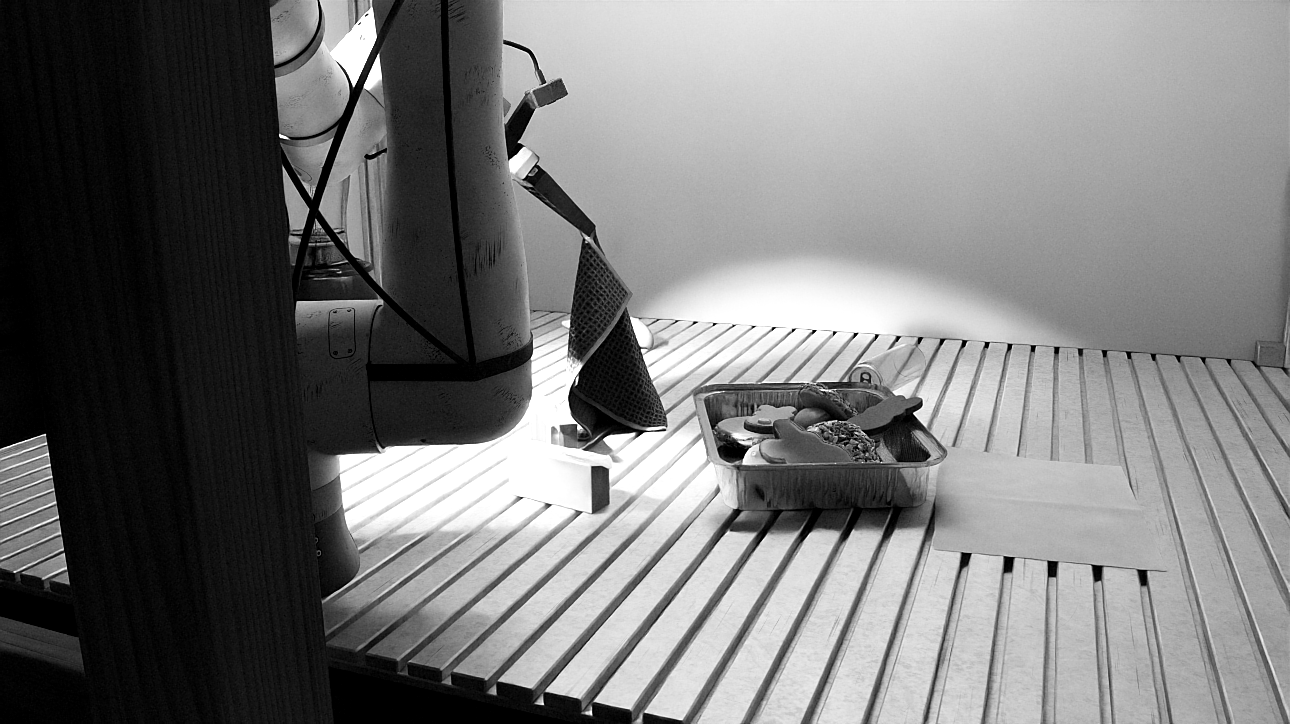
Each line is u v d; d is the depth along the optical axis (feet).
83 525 0.782
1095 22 5.498
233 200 0.757
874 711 2.463
